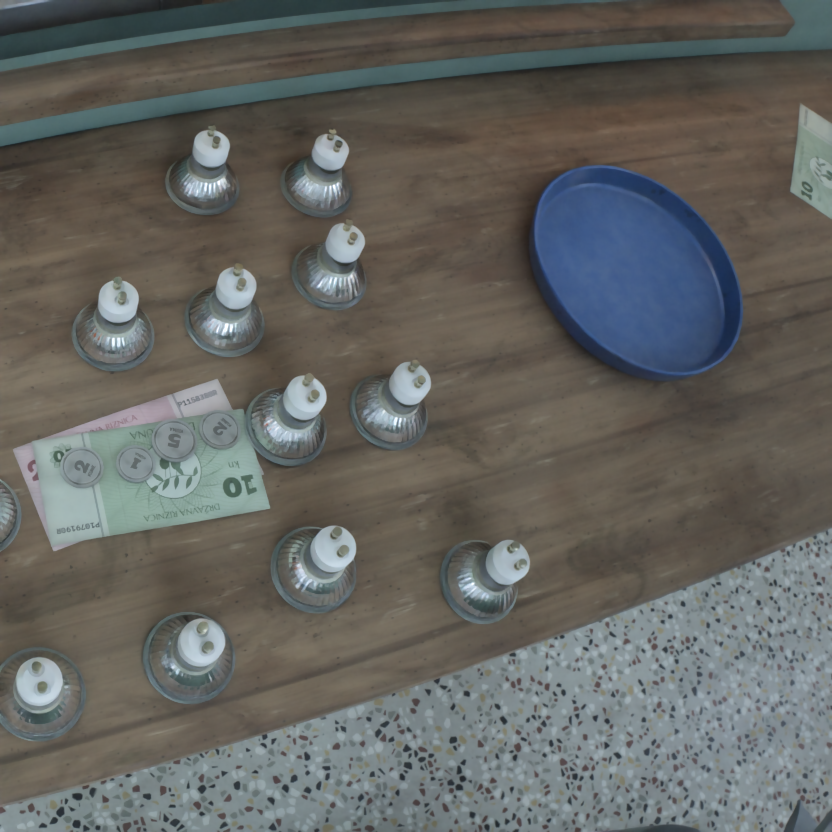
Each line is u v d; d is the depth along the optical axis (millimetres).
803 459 552
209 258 607
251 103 655
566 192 622
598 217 615
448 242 612
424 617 522
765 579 1434
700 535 535
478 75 669
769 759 1323
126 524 543
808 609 1411
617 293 592
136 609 528
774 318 592
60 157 638
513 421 564
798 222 624
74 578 534
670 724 1354
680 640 1403
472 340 585
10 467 558
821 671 1371
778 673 1374
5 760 500
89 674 515
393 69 651
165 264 606
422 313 592
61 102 576
